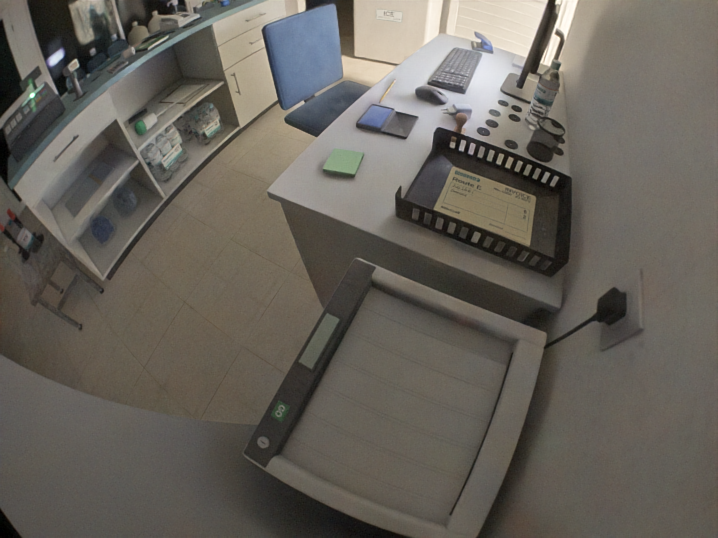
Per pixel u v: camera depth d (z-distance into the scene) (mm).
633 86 409
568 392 345
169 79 1511
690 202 216
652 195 304
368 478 323
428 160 701
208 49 1338
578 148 718
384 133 758
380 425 371
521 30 2059
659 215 277
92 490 90
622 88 464
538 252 497
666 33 271
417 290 472
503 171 697
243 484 354
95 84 792
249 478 394
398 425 373
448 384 410
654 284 252
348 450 347
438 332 458
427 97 854
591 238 482
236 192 1588
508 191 658
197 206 1518
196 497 224
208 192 1583
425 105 858
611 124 505
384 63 2630
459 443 357
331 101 1326
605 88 573
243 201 1551
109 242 1217
